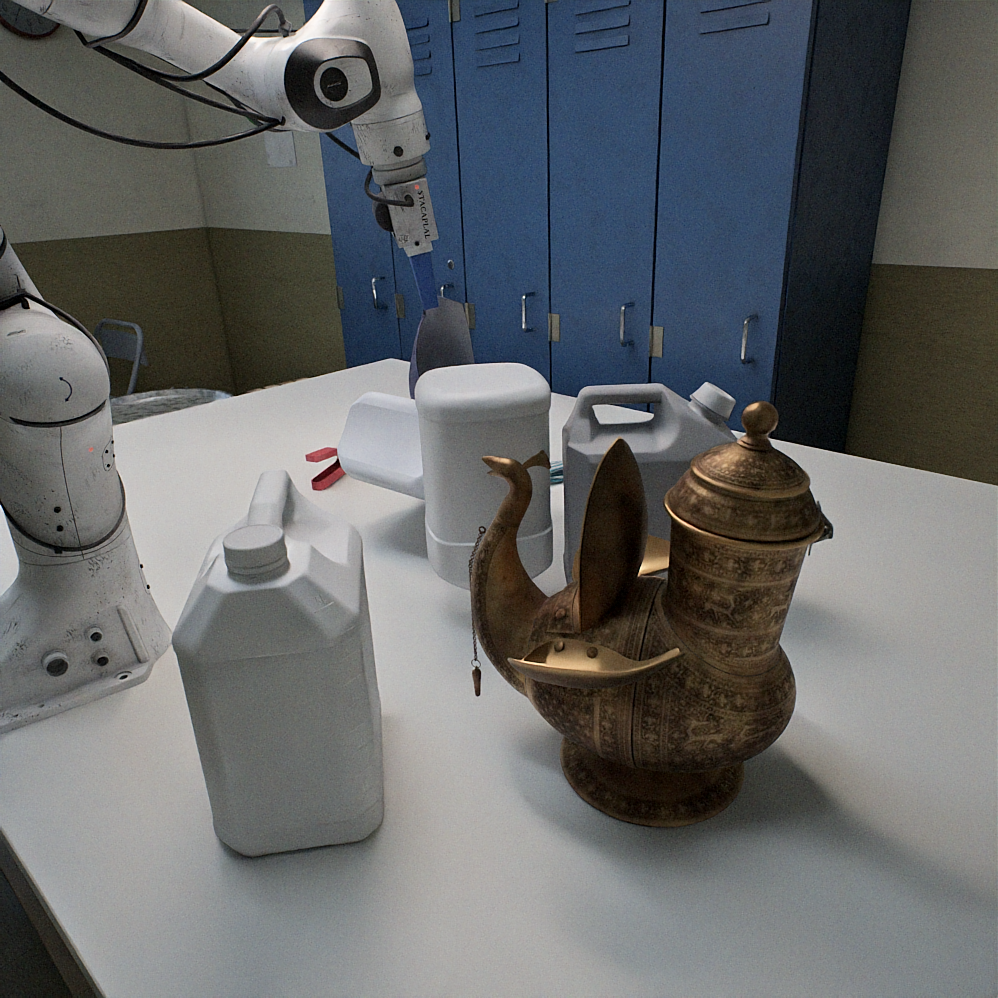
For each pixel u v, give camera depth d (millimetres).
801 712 777
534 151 1918
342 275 2587
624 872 613
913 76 1740
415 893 603
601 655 625
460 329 1105
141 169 3698
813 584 1000
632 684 613
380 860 633
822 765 710
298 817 629
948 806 663
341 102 878
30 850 659
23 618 817
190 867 635
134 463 1511
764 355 1676
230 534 570
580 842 641
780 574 574
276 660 572
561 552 1106
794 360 1729
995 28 1623
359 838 647
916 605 947
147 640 886
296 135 3263
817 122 1534
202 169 3837
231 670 570
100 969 559
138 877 628
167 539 1195
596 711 629
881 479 1300
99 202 3605
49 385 695
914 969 536
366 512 1258
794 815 659
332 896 604
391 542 1156
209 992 540
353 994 534
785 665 634
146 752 761
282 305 3728
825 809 664
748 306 1667
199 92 3649
